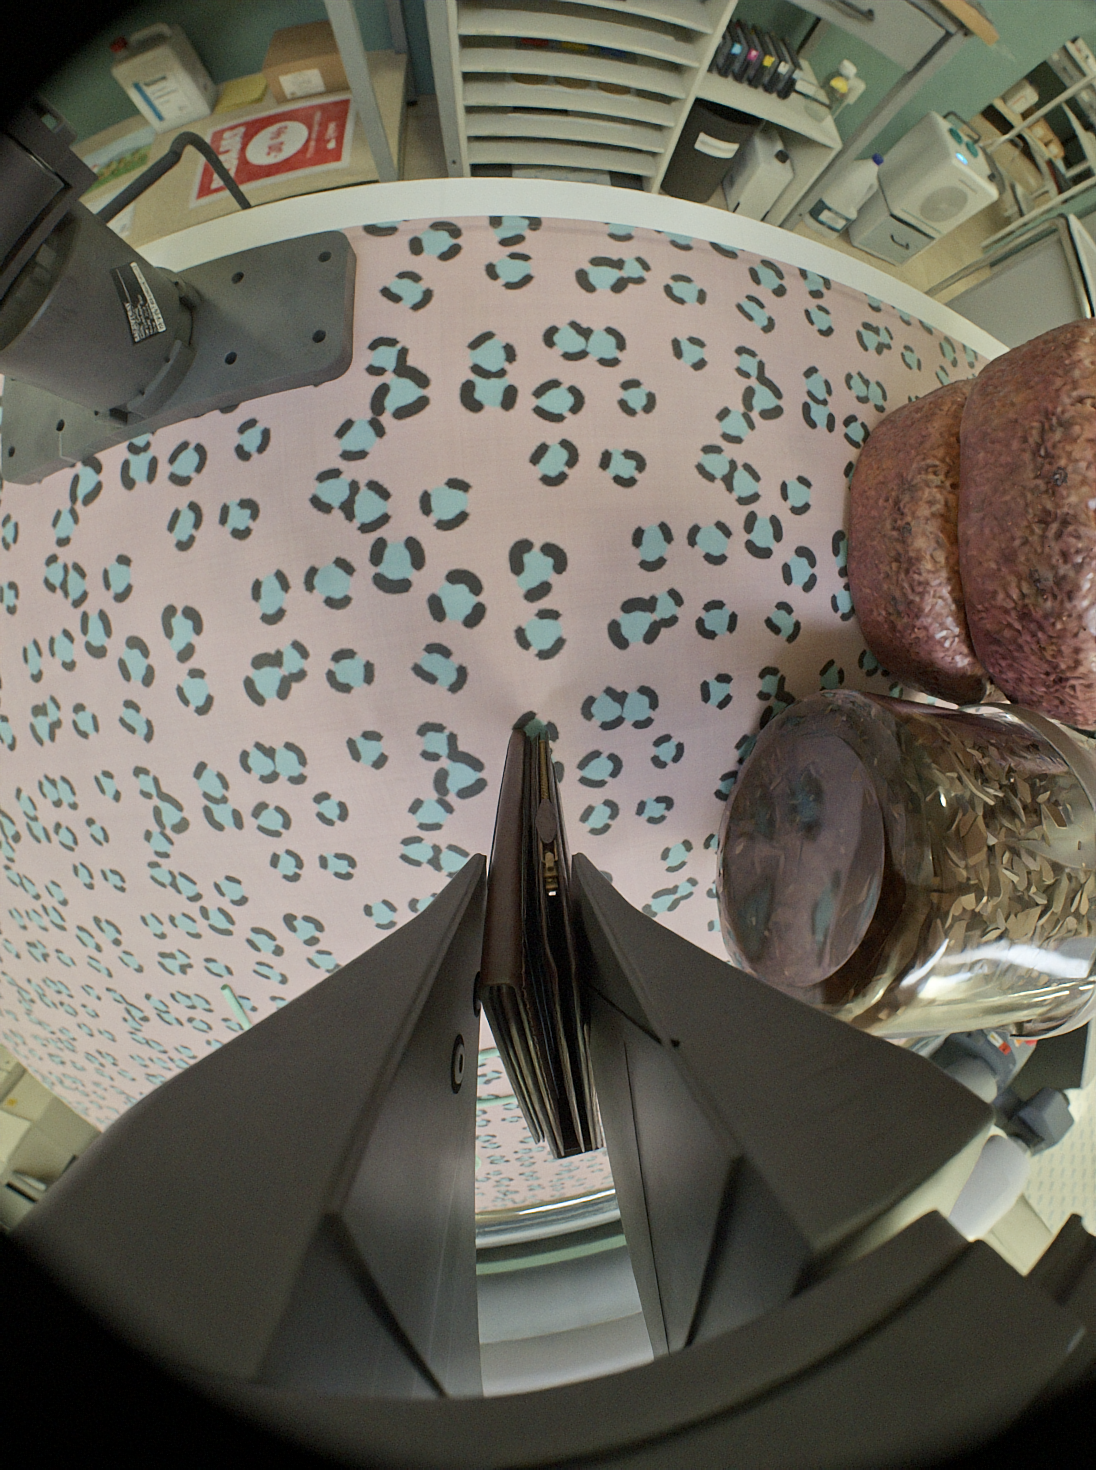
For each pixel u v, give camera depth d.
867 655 0.207
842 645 0.200
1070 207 0.650
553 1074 0.078
